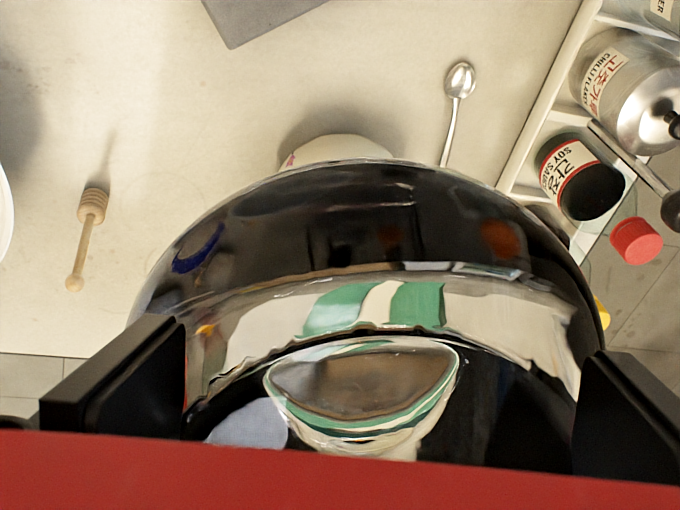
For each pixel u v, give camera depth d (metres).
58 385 0.083
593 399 0.107
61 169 0.471
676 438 0.082
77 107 0.444
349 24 0.441
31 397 1.681
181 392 0.117
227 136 0.478
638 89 0.412
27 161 0.463
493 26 0.460
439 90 0.484
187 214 0.515
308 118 0.480
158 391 0.104
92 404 0.082
